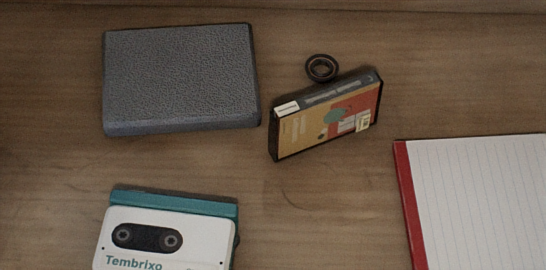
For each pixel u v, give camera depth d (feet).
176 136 3.352
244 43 3.484
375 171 3.300
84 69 3.494
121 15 3.632
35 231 3.142
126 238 3.014
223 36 3.499
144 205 3.087
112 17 3.625
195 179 3.263
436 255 3.092
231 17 3.642
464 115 3.434
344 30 3.624
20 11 3.628
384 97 3.465
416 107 3.446
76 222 3.164
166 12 3.646
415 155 3.290
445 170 3.262
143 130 3.318
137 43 3.471
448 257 3.089
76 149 3.313
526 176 3.258
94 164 3.283
